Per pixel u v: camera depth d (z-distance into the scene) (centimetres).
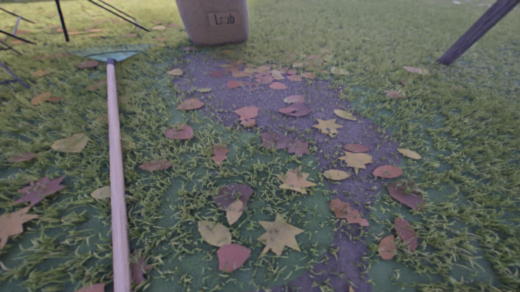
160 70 92.0
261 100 77.6
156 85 82.3
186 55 105.7
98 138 59.1
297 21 159.9
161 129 63.2
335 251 39.8
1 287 33.4
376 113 75.1
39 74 80.5
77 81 78.8
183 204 45.4
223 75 91.0
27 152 54.0
